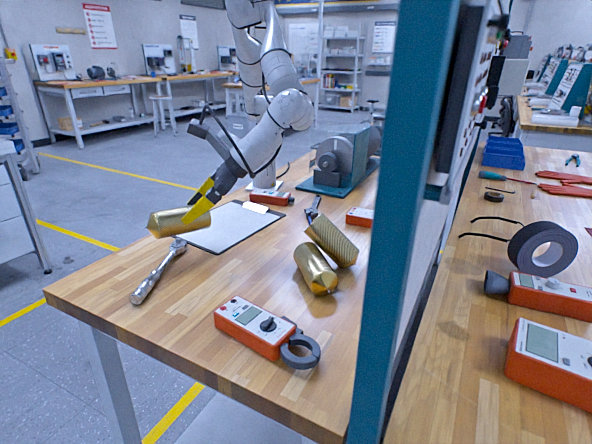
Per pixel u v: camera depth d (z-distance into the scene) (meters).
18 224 2.156
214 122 7.169
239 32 0.904
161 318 0.730
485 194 1.323
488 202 1.302
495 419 0.542
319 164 1.383
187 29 7.331
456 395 0.577
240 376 0.604
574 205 1.284
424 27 0.279
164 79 6.219
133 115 6.157
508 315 0.751
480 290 0.827
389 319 0.398
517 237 0.857
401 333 0.629
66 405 1.519
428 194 0.441
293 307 0.764
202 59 7.860
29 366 1.700
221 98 8.663
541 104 4.203
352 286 0.834
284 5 8.616
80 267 2.448
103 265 0.903
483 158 1.700
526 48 1.007
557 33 6.552
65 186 3.832
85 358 1.742
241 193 1.357
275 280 0.852
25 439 1.392
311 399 0.566
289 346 0.659
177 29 7.117
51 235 2.852
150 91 6.865
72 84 4.856
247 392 0.586
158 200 3.519
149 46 6.304
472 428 0.528
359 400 0.469
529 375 0.584
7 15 4.652
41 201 3.461
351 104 8.364
